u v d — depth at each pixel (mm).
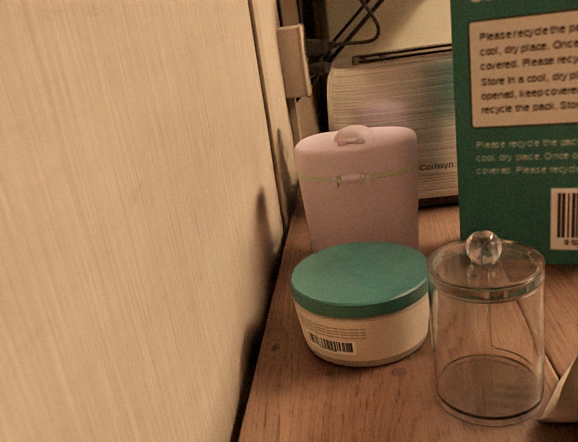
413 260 505
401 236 630
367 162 596
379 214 618
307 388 465
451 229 711
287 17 1145
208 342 413
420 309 473
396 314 458
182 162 395
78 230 245
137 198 312
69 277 235
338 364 486
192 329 381
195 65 451
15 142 207
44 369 211
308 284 491
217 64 523
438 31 1465
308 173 621
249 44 695
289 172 942
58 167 235
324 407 441
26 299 204
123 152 299
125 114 307
